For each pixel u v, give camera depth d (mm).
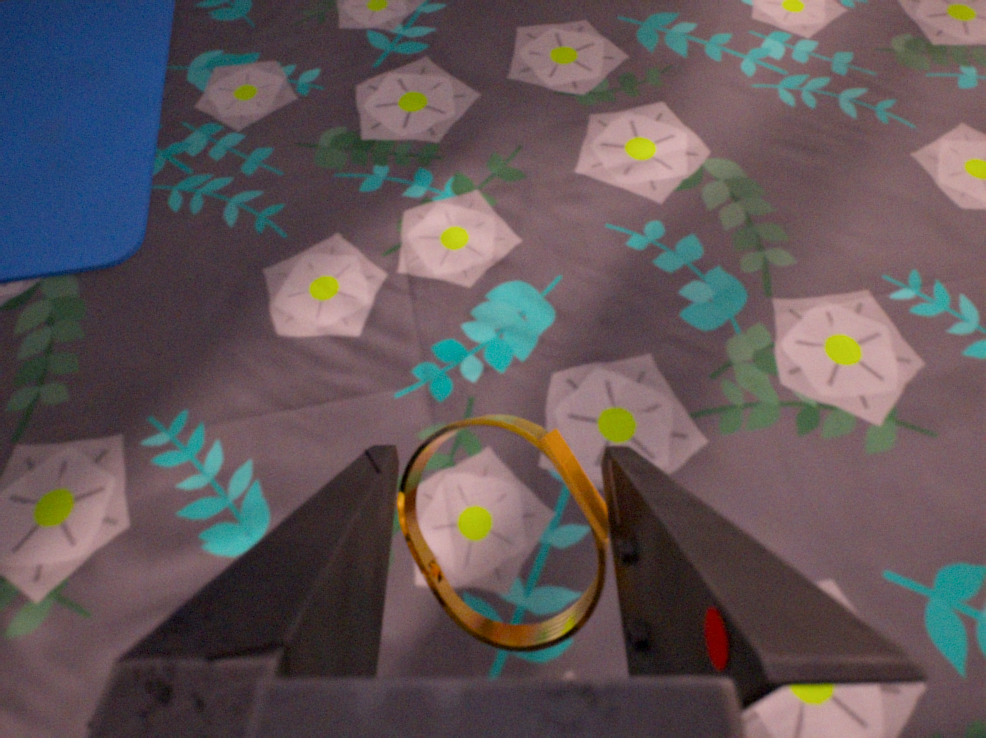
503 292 366
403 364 345
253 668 70
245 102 449
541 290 366
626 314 357
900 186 395
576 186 403
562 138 423
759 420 324
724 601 85
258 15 496
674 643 105
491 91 447
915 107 427
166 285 375
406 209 398
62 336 360
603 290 365
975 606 280
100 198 404
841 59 452
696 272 369
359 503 121
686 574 99
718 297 360
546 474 314
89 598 292
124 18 492
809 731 259
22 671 278
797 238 378
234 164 420
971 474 308
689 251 376
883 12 476
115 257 381
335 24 488
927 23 468
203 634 76
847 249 373
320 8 498
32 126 437
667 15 481
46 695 274
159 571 297
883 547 293
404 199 402
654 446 319
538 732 63
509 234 386
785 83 442
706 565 96
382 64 464
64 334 361
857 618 81
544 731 63
